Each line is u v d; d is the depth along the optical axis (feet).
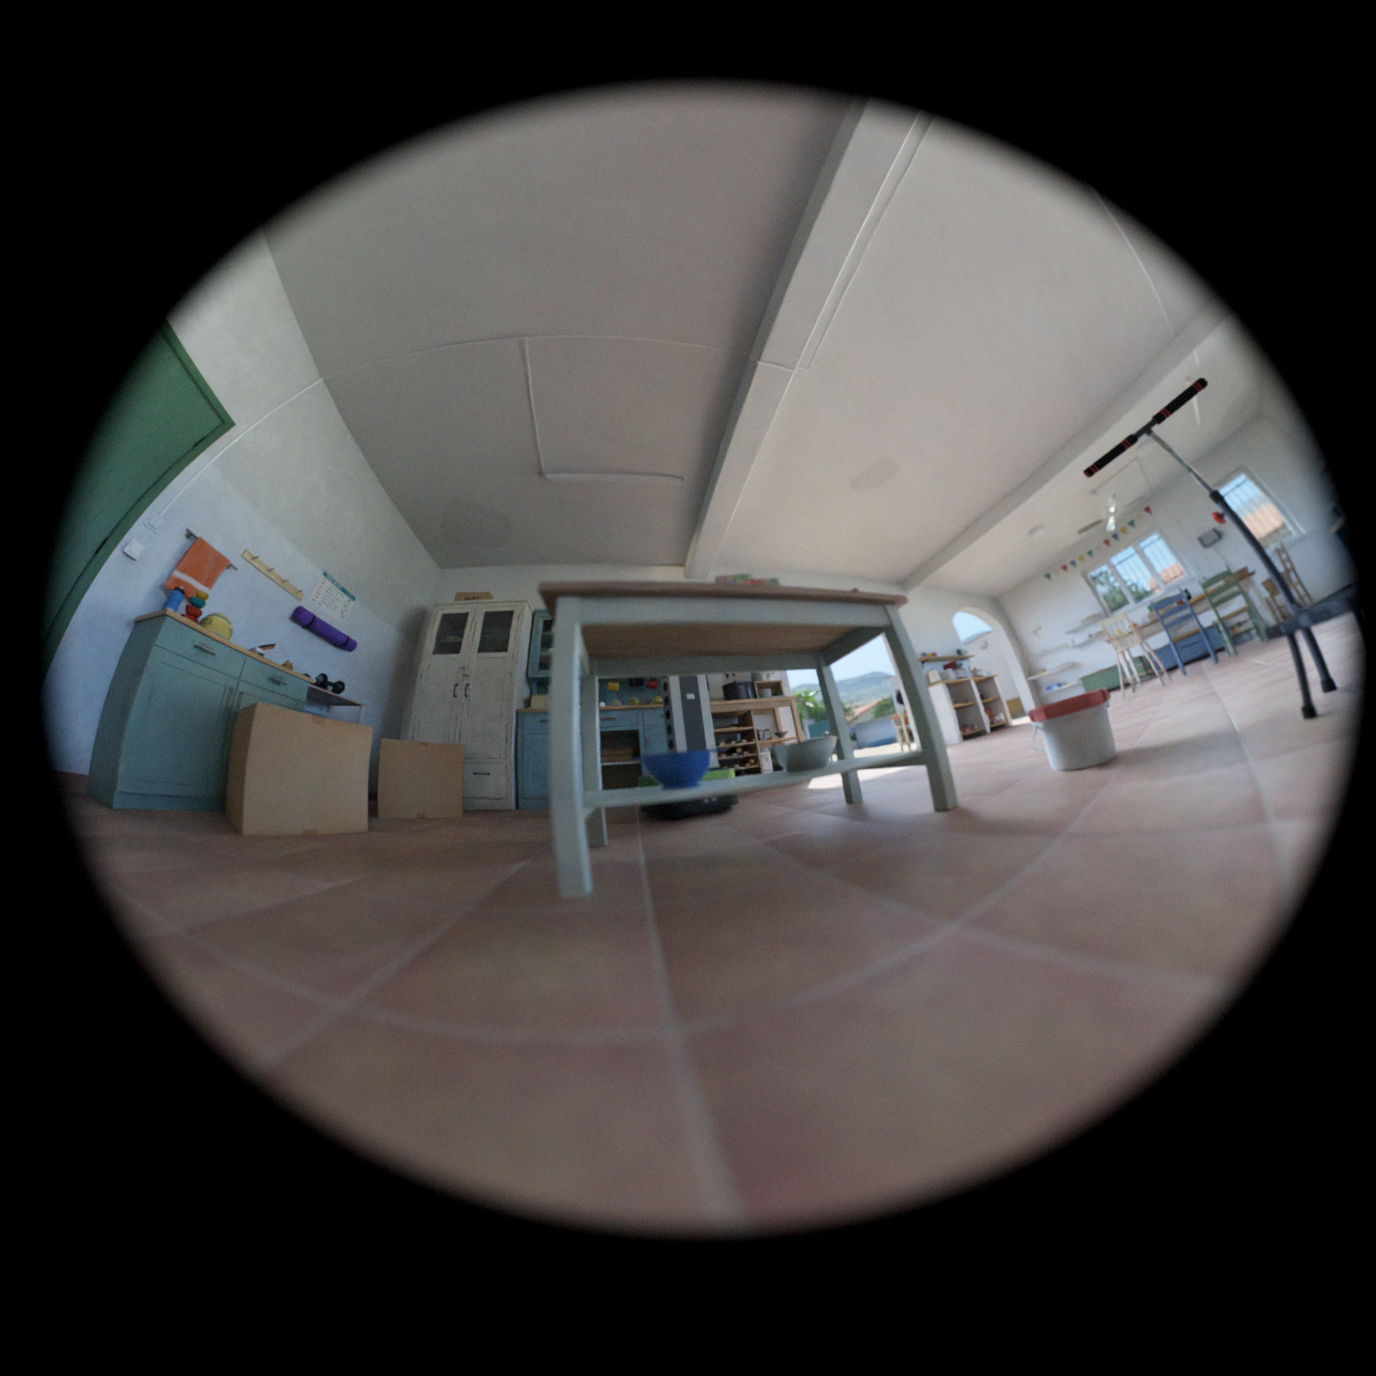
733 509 8.908
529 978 0.750
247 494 2.078
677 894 1.754
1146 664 8.133
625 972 0.868
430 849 2.484
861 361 4.758
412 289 1.774
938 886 1.179
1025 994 0.300
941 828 2.071
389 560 7.082
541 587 2.530
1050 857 0.953
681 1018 0.585
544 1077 0.273
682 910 1.499
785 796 6.039
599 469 7.621
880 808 3.389
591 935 1.186
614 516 9.504
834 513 10.203
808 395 5.828
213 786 1.308
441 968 0.670
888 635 3.442
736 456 7.013
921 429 6.506
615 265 2.570
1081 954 0.312
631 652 4.152
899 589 15.077
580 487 8.124
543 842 3.344
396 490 6.332
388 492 6.279
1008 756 4.319
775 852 2.480
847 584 14.212
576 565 11.536
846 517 10.418
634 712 8.199
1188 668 4.800
